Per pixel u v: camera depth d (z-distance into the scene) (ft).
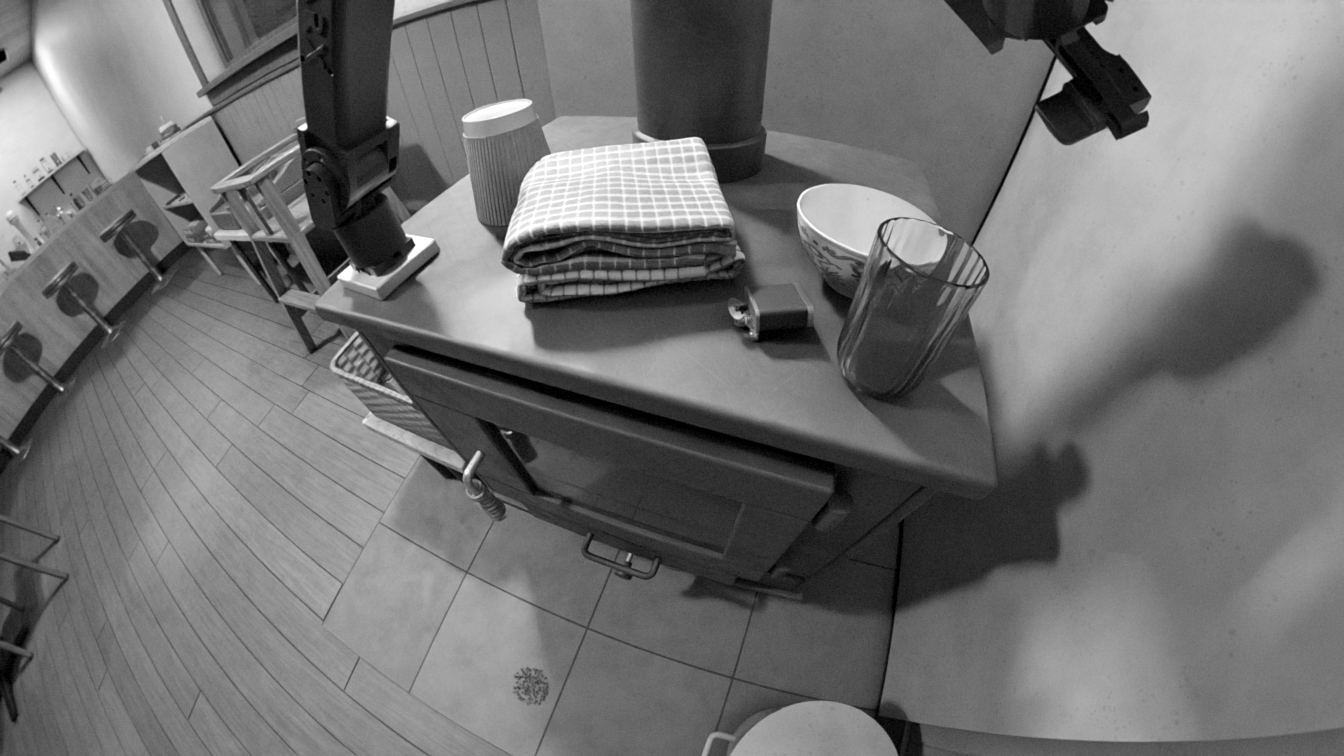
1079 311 1.274
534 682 2.252
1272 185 0.365
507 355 0.917
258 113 3.248
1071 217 1.343
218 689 1.856
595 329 0.952
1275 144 0.324
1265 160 0.368
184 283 5.920
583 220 0.837
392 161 0.912
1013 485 1.551
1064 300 1.386
